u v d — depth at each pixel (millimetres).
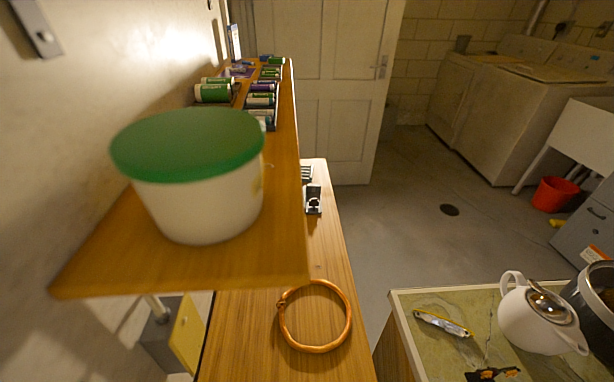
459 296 569
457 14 2771
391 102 3008
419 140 3153
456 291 578
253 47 1672
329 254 701
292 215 266
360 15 1597
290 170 330
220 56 740
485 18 2818
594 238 1616
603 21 2190
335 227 780
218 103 497
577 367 471
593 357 486
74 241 225
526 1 2760
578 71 2174
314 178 974
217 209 209
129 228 245
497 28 2888
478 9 2761
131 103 311
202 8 589
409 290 579
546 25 2639
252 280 210
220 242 235
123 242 231
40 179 197
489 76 2390
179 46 455
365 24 1629
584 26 2322
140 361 317
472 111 2621
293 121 448
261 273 211
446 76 2930
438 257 1775
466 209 2177
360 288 1575
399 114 3416
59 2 220
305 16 1571
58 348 209
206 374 477
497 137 2317
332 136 2086
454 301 560
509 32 2925
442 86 3012
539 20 2689
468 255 1796
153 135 211
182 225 212
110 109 274
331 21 1589
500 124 2280
